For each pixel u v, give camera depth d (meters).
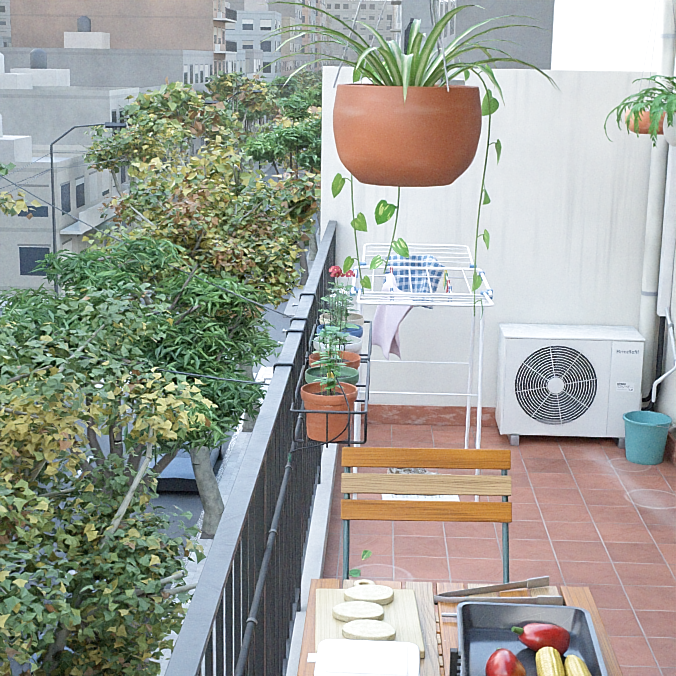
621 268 5.991
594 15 8.181
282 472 3.138
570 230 5.961
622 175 5.893
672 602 4.194
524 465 5.598
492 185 5.931
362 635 2.266
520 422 5.871
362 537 4.725
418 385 6.163
